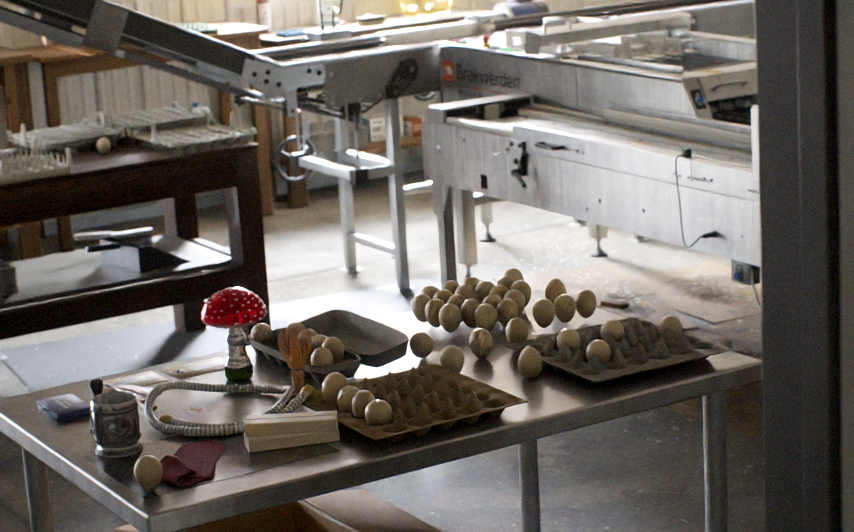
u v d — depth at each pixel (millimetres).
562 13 8392
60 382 6732
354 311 7417
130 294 6528
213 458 3202
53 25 6792
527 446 4155
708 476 3618
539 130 6331
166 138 6653
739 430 5828
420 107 10032
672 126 6342
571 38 7048
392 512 3671
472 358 3681
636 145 5971
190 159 6546
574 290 7511
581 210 6230
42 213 6311
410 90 7558
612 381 3490
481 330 3655
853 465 1742
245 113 9529
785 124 1816
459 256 7726
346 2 9706
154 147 6665
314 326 3861
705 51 7220
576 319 3900
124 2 9100
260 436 3238
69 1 6785
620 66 6653
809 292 1809
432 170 6973
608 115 6630
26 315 6350
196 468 3153
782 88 1811
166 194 6525
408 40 8066
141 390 3514
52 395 3607
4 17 6714
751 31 8376
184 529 3005
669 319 3648
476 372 3592
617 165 6002
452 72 7508
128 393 3287
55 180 6312
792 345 1863
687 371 3521
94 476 3158
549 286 3949
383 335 3736
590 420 3374
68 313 6425
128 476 3147
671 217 5837
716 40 7155
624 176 6002
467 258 7698
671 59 6919
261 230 6732
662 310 7156
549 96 6982
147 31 6956
